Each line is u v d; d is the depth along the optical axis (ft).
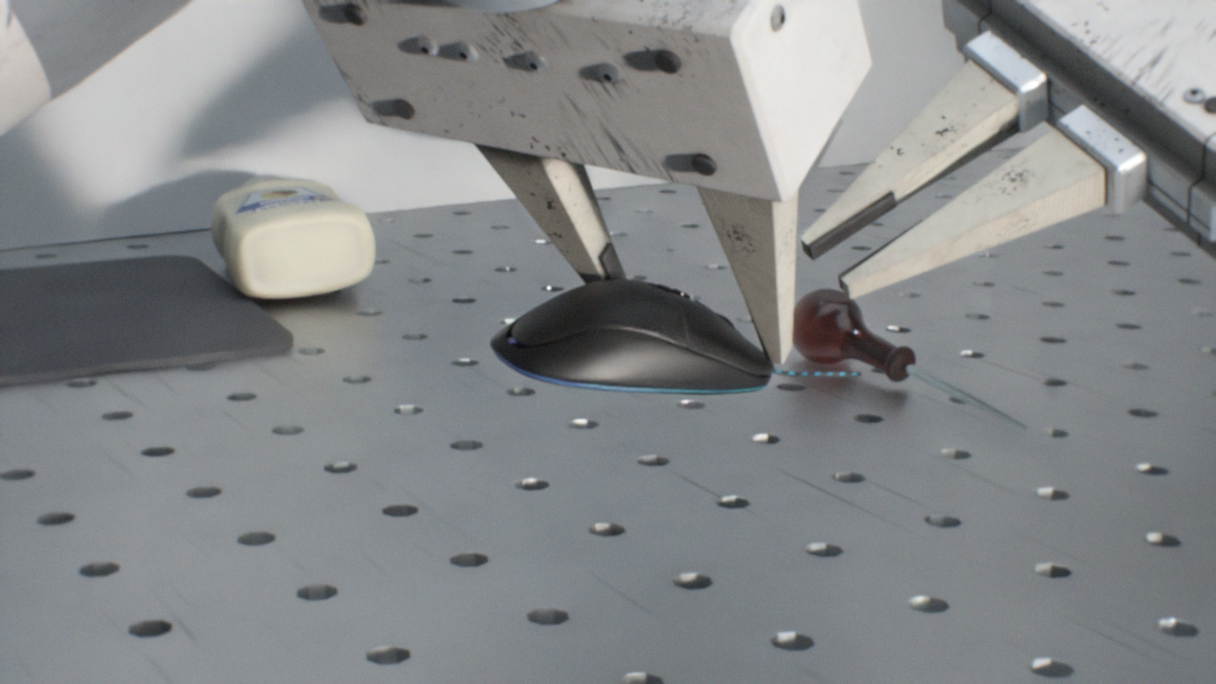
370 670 1.570
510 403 2.343
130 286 2.889
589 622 1.675
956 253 1.725
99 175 3.259
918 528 1.923
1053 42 1.772
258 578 1.766
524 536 1.885
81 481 2.030
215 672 1.562
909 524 1.935
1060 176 1.711
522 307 2.844
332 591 1.751
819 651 1.620
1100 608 1.722
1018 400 2.387
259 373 2.463
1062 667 1.607
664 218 3.563
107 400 2.332
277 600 1.714
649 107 1.332
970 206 1.721
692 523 1.929
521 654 1.606
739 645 1.631
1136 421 2.304
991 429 2.263
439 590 1.743
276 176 3.208
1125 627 1.680
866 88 4.187
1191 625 1.690
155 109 3.286
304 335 2.660
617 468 2.100
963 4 1.872
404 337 2.673
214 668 1.569
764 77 1.266
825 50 1.338
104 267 3.018
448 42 1.397
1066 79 1.777
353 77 1.510
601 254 1.687
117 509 1.946
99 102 3.227
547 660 1.595
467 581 1.766
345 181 3.526
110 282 2.914
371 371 2.480
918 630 1.667
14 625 1.650
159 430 2.214
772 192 1.340
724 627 1.668
